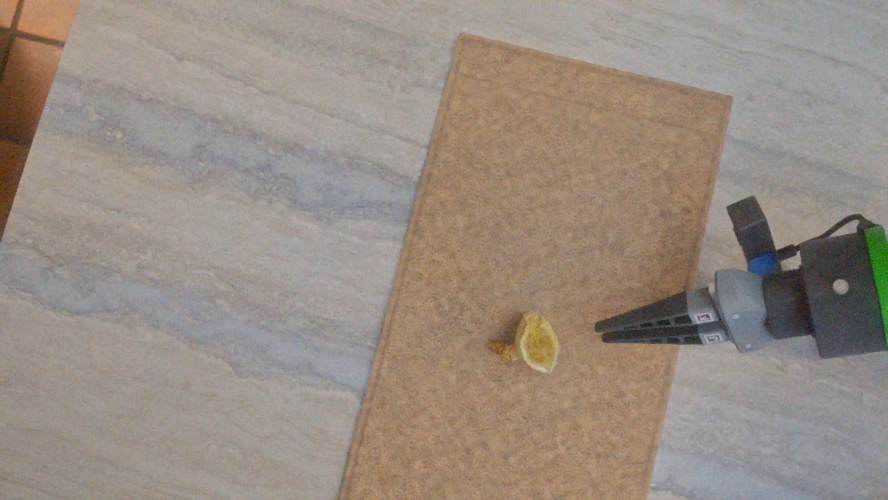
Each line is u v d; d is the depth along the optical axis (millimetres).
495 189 860
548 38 869
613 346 854
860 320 667
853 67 867
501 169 860
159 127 867
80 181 865
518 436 851
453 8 871
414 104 867
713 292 720
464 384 853
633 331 798
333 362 859
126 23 871
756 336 744
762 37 869
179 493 854
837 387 856
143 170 866
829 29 869
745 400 856
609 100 863
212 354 859
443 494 850
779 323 713
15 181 1675
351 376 858
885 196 863
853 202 863
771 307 712
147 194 865
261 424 857
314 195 864
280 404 857
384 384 853
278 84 868
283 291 861
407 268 857
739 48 868
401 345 855
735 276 718
